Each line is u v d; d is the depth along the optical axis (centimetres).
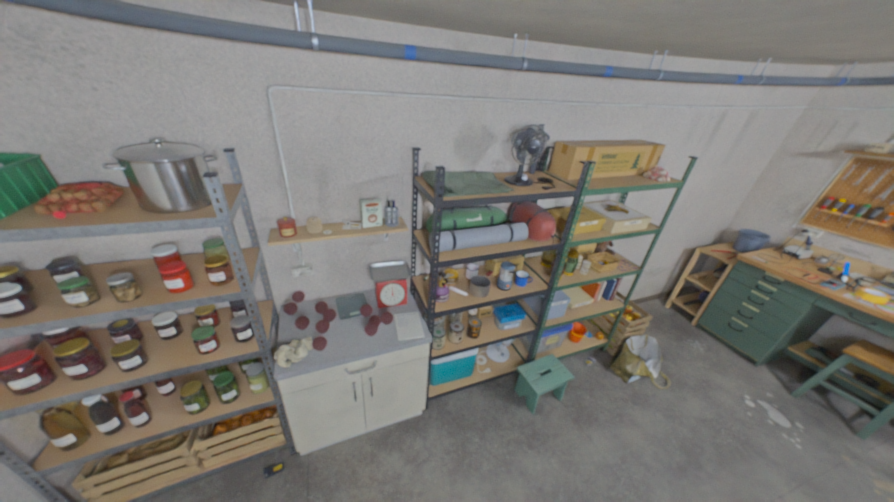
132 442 153.1
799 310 262.6
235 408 167.5
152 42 121.4
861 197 268.8
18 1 92.5
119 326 147.9
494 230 183.0
